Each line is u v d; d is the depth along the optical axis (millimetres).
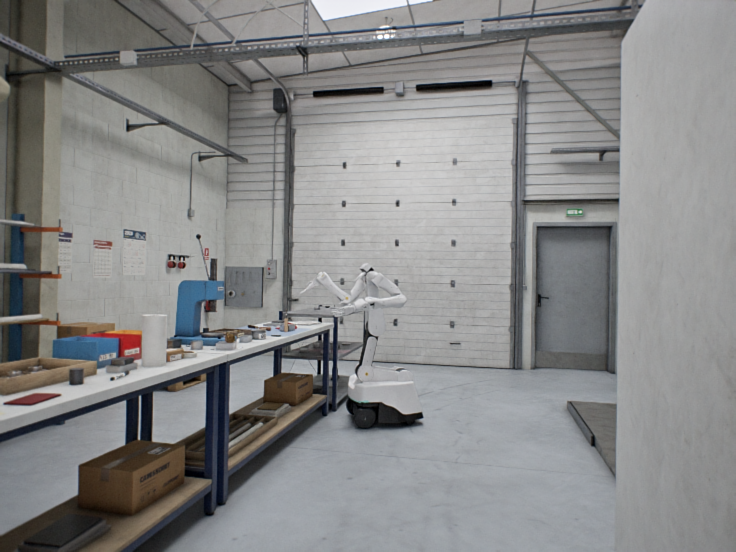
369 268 4662
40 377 1964
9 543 2108
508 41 7734
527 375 7120
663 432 1514
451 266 7787
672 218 1468
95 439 4069
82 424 4465
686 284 1359
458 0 6563
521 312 7607
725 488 1124
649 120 1689
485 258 7681
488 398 5704
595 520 2838
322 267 8222
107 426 4419
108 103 5960
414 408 4589
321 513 2865
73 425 4431
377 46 4016
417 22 7049
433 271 7843
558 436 4357
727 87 1144
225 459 2946
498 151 7671
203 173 7987
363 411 4453
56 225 4762
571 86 7539
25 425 1658
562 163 7562
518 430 4510
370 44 3983
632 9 3670
